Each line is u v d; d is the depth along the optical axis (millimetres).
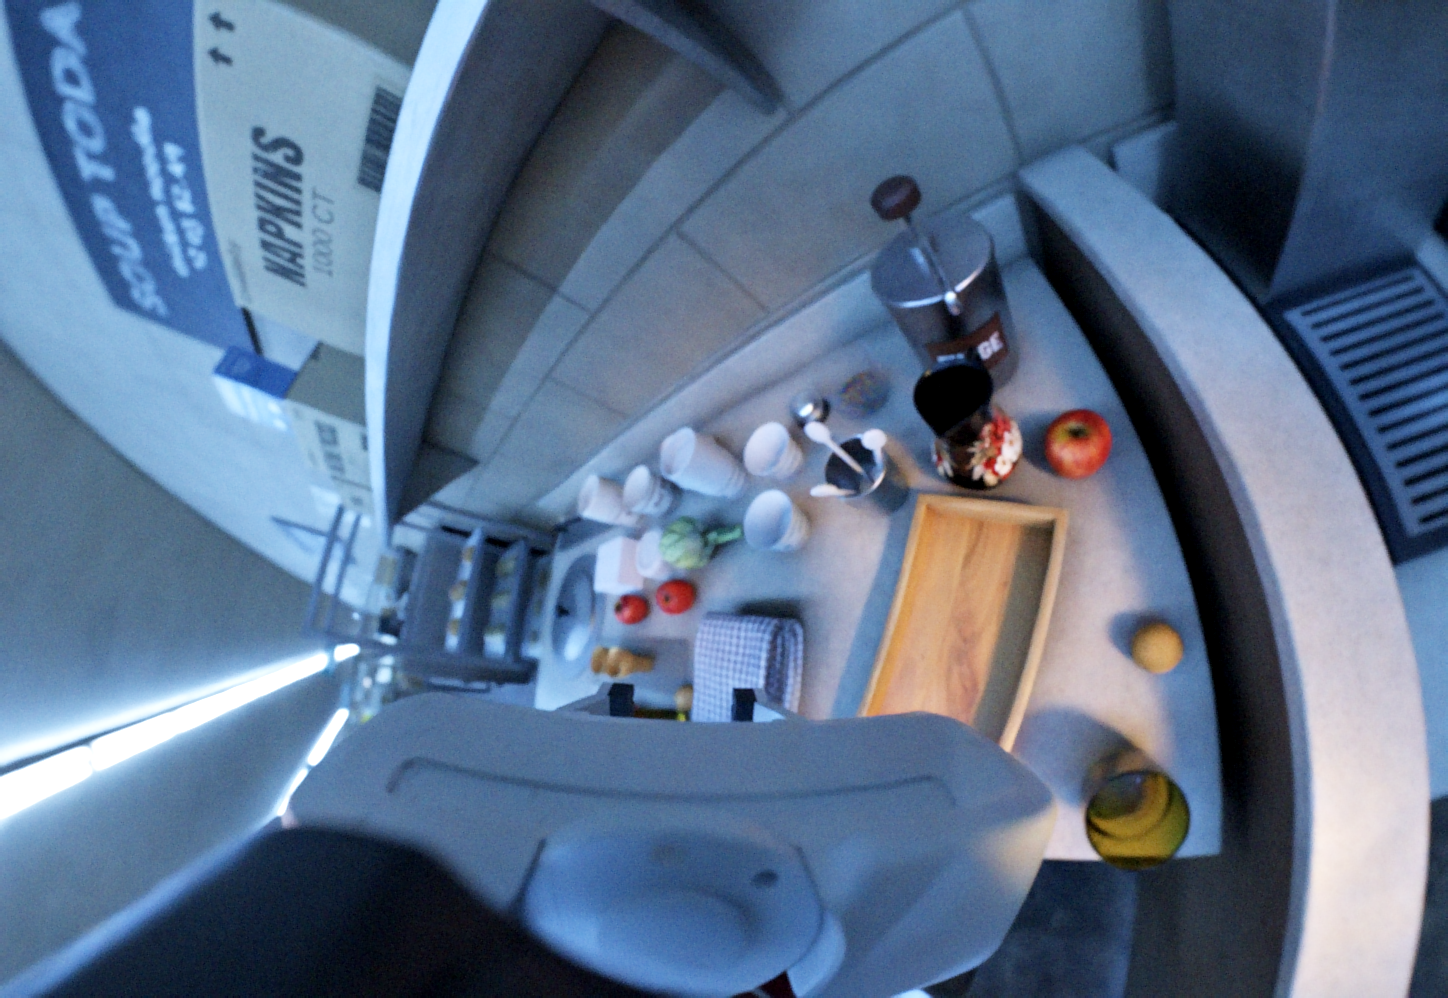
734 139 316
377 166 132
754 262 469
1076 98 205
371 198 148
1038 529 317
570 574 1082
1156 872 285
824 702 436
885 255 334
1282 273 132
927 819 57
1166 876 247
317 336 239
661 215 403
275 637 3362
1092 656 257
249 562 2405
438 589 1409
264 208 122
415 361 352
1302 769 71
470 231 289
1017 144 272
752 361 629
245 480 1033
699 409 758
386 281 176
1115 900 494
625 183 360
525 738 91
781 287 507
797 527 499
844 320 536
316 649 5763
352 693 12195
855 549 473
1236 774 148
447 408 748
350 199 143
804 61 237
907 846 51
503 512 1354
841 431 542
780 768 91
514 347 600
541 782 75
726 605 603
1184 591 213
